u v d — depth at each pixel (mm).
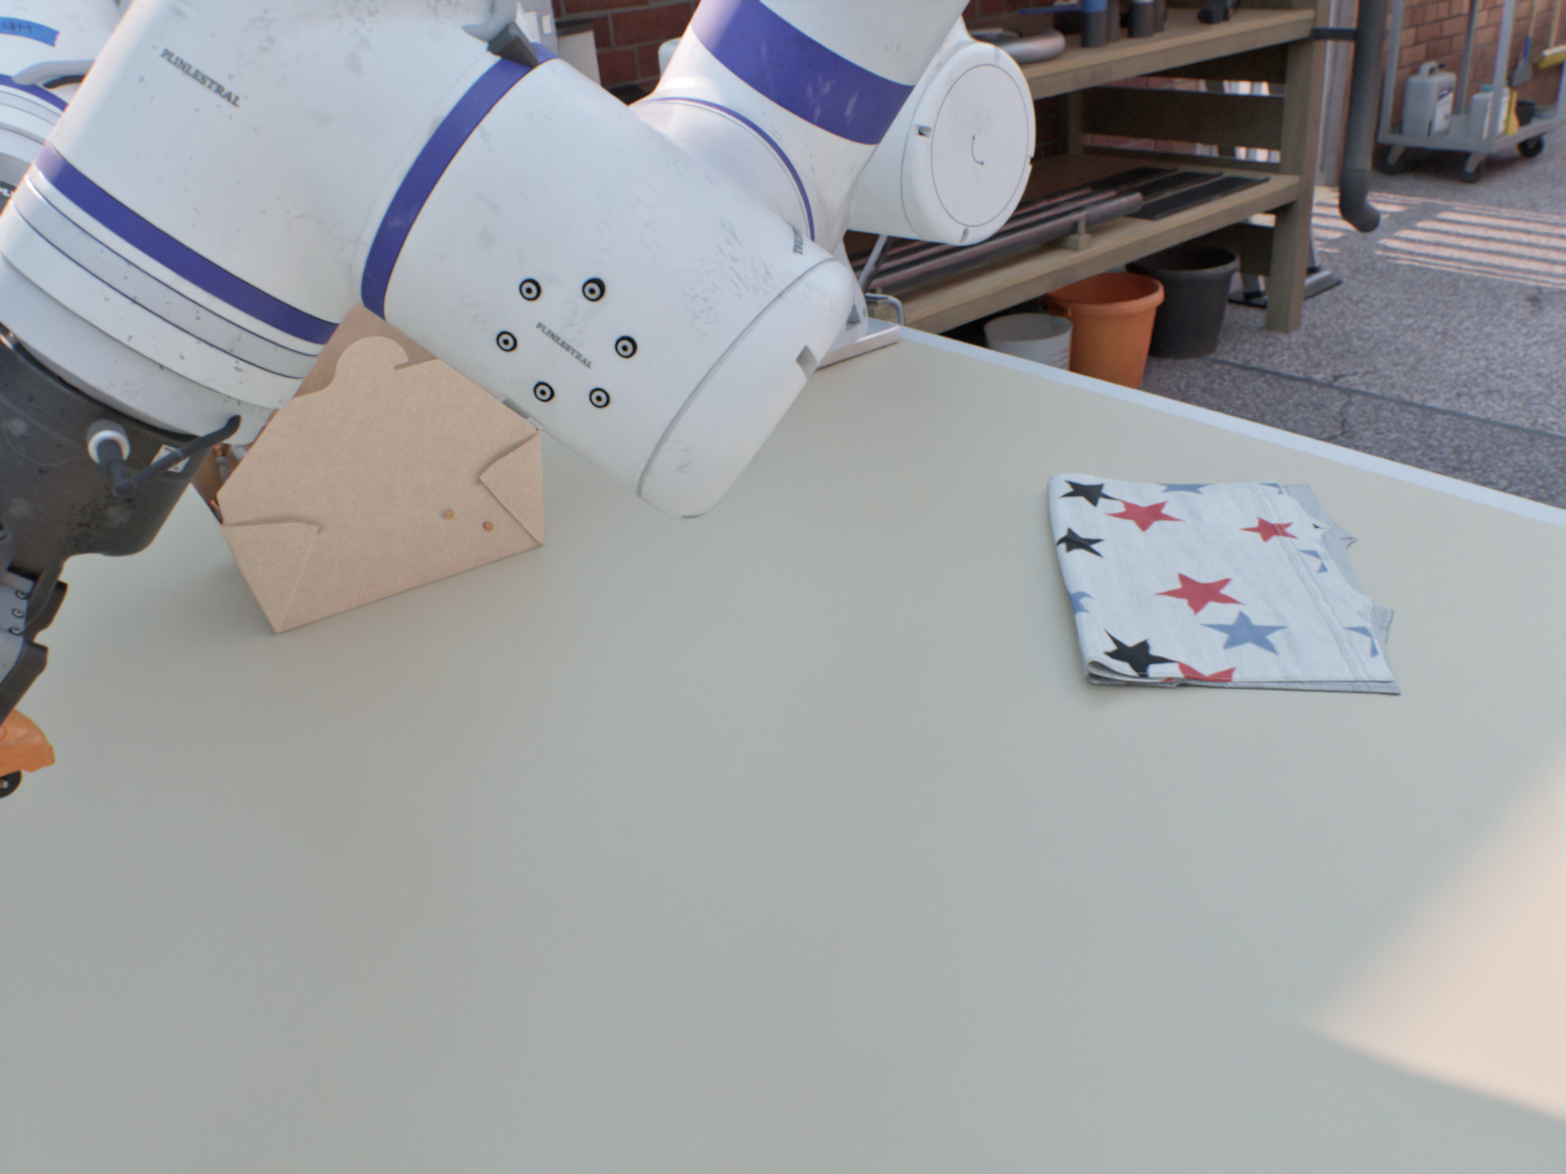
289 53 347
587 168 361
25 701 802
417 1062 516
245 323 373
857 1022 516
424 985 554
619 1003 536
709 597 844
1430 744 639
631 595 856
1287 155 3235
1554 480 2515
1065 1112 468
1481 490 890
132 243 353
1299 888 559
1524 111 4919
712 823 636
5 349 371
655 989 541
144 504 399
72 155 355
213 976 569
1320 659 708
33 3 596
